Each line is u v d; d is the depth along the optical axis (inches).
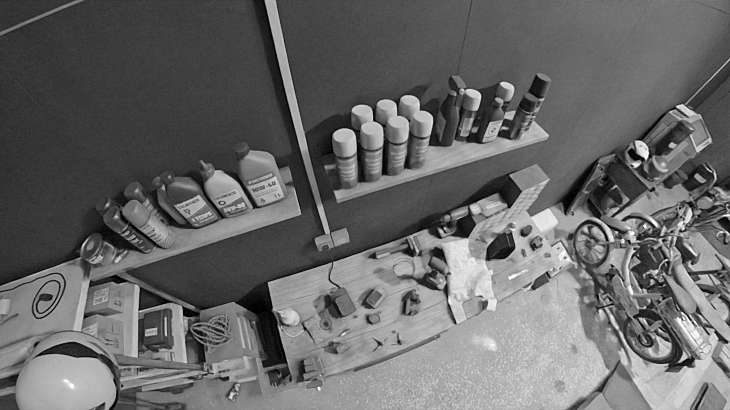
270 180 28.55
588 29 31.65
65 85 15.18
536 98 32.46
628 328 72.07
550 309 86.59
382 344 51.25
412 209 58.96
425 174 35.00
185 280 48.73
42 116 15.70
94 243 25.13
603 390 61.63
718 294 59.26
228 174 26.89
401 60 28.54
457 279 58.04
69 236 27.01
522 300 90.06
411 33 25.91
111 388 20.70
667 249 64.17
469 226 63.14
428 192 55.57
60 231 25.63
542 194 91.71
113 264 26.58
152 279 43.86
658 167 74.10
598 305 84.69
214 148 28.55
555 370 72.77
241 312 56.34
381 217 56.69
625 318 79.65
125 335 33.14
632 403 58.60
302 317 55.29
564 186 97.86
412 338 52.24
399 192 51.43
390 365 79.83
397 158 31.46
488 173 59.15
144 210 23.74
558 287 91.49
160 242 26.95
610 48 36.97
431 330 53.05
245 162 25.52
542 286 92.52
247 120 27.64
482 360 78.53
